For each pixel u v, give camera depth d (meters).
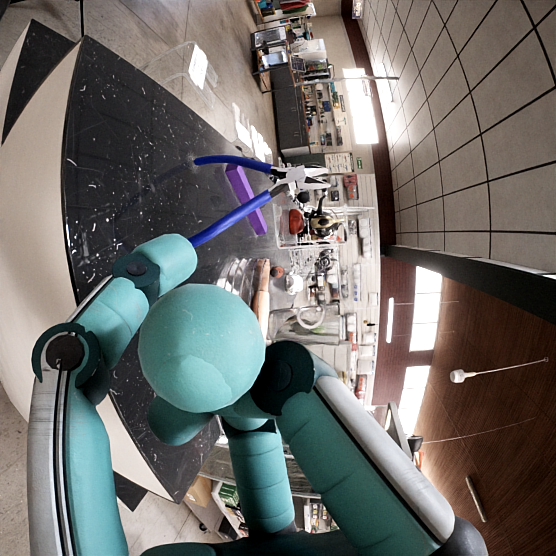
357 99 4.986
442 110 2.194
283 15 3.209
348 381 2.407
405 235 4.943
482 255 2.079
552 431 1.414
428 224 3.583
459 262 2.218
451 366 5.055
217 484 1.040
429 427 5.863
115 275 0.057
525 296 1.155
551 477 1.094
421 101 2.685
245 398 0.051
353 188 3.882
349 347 2.294
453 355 5.012
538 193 1.052
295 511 1.242
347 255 4.453
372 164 5.383
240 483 0.059
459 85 1.598
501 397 2.826
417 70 2.381
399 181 4.810
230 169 0.278
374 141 5.246
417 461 6.187
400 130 3.998
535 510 1.062
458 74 1.512
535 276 1.040
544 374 1.862
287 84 4.724
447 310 5.491
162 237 0.077
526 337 2.398
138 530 0.752
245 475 0.059
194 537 1.192
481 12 0.646
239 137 0.370
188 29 1.249
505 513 1.588
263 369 0.052
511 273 1.322
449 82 1.757
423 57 2.033
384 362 6.686
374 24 3.055
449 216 2.782
